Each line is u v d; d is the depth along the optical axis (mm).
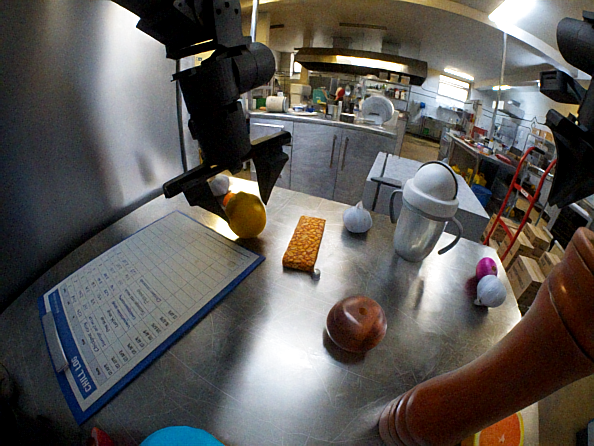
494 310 225
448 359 176
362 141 1579
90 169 278
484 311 226
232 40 143
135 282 230
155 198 428
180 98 428
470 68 4638
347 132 1590
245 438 116
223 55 172
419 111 7938
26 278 166
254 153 260
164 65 342
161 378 145
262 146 266
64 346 123
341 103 2063
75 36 137
